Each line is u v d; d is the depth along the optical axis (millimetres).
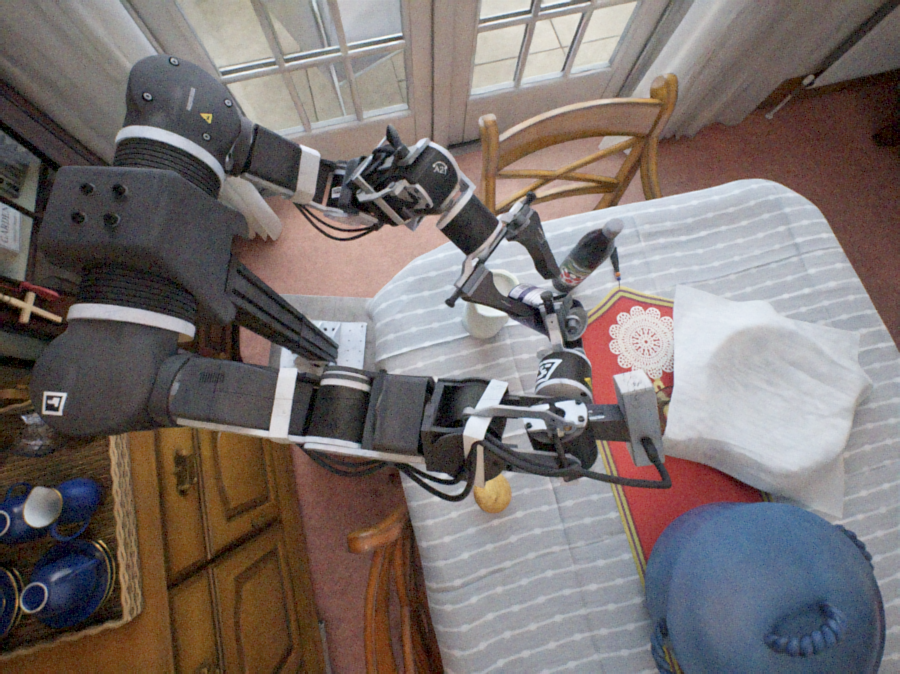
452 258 824
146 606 673
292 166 496
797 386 747
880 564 702
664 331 798
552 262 464
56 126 816
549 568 699
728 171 1768
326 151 1620
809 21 1326
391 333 782
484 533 711
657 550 659
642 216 846
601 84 1651
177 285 378
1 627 636
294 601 1183
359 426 365
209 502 889
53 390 323
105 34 822
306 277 1643
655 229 844
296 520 1303
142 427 376
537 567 699
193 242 386
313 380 391
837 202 1734
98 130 1052
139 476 722
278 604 1086
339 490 1450
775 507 605
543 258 463
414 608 849
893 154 1792
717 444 696
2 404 739
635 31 1437
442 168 395
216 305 432
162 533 707
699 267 833
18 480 712
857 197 1740
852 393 717
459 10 1197
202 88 417
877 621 559
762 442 710
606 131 921
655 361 784
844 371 727
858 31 1533
